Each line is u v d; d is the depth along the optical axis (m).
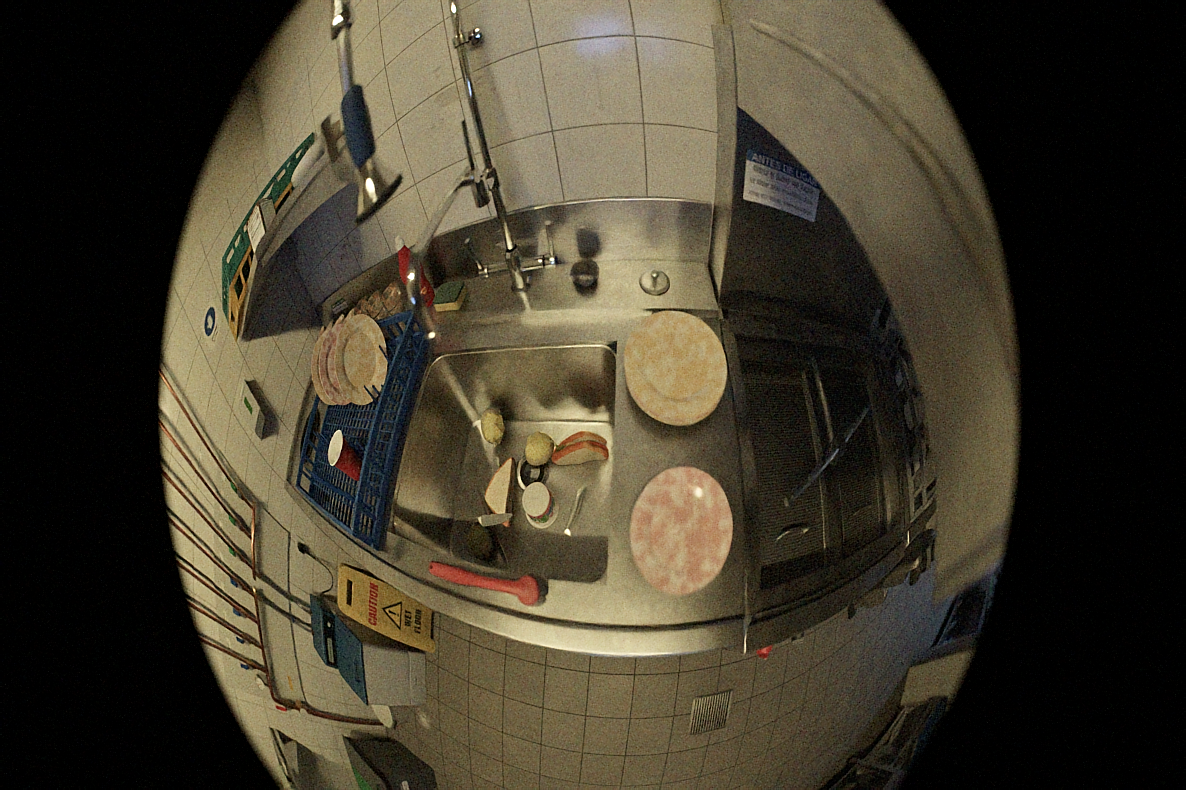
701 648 0.364
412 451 0.650
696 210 0.612
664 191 0.606
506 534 0.782
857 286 0.486
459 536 0.790
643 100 0.443
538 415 0.899
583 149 0.549
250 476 0.324
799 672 0.799
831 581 0.356
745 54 0.195
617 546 0.480
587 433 0.803
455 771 0.716
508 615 0.427
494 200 0.565
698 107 0.427
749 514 0.463
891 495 0.404
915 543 0.395
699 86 0.385
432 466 0.733
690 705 0.907
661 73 0.383
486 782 0.710
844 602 0.319
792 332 0.614
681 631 0.384
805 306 0.605
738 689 0.883
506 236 0.636
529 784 0.737
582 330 0.686
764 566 0.503
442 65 0.328
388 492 0.571
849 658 0.655
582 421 0.898
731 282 0.616
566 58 0.375
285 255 0.484
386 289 0.768
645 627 0.413
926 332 0.053
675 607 0.420
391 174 0.219
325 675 0.468
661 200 0.610
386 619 0.893
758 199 0.448
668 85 0.403
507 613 0.430
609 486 0.808
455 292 0.747
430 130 0.466
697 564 0.420
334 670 0.578
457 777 0.690
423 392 0.702
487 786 0.693
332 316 0.898
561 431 0.896
